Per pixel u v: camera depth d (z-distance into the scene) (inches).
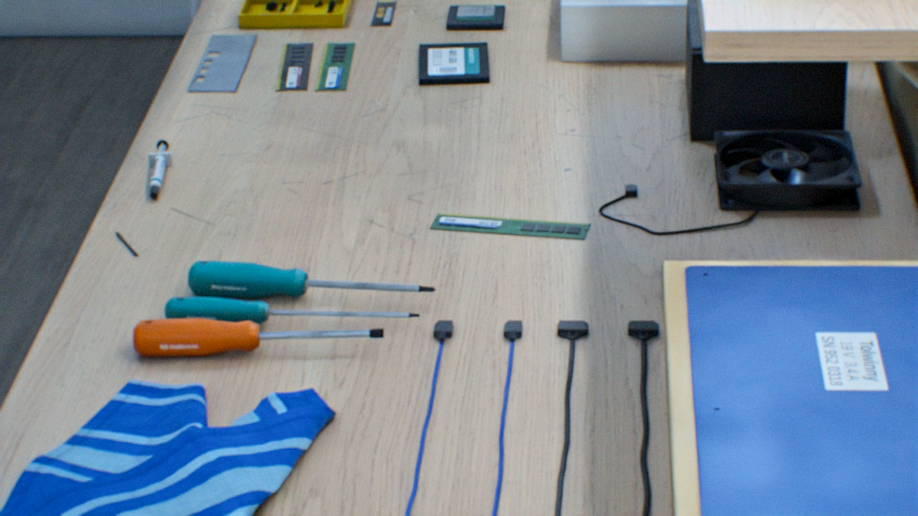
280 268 70.33
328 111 84.72
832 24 50.57
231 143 82.14
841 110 80.31
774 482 40.35
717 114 80.65
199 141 82.39
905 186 77.05
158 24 194.15
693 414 42.75
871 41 50.37
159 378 66.05
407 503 59.43
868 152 79.80
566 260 72.51
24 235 158.14
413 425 63.14
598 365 66.04
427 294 70.56
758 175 78.24
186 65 89.57
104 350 67.74
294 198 77.53
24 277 152.01
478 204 76.66
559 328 67.66
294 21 93.02
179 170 80.01
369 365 66.42
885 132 81.41
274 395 64.50
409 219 75.70
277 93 86.54
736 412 42.66
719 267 48.34
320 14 92.83
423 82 86.82
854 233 73.77
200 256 73.52
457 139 81.91
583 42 88.41
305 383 65.53
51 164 169.55
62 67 188.26
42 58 190.34
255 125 83.65
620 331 67.95
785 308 46.51
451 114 84.12
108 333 68.74
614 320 68.61
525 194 77.31
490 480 60.36
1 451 62.47
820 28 50.36
